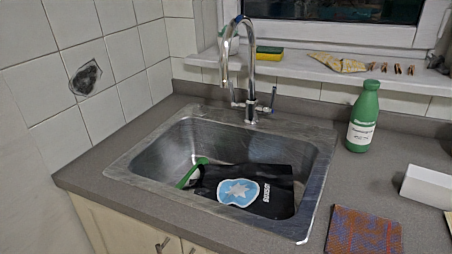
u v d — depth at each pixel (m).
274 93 0.888
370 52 0.983
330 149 0.821
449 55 0.846
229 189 0.925
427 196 0.628
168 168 1.000
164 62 1.132
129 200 0.693
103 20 0.839
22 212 0.737
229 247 0.572
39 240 0.797
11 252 0.732
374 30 0.927
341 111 0.935
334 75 0.855
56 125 0.773
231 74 1.069
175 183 0.974
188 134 1.059
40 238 0.798
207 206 0.660
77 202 0.847
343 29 0.965
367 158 0.785
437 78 0.793
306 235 0.580
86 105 0.846
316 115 0.981
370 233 0.574
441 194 0.609
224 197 0.899
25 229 0.753
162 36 1.090
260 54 0.985
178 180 0.986
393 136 0.868
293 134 0.900
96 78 0.858
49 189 0.793
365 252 0.538
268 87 1.028
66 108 0.790
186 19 1.039
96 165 0.817
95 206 0.805
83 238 0.939
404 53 0.940
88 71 0.829
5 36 0.624
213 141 1.037
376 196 0.666
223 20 1.141
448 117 0.820
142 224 0.733
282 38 1.072
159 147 0.939
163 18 1.075
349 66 0.861
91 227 0.894
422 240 0.562
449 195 0.600
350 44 0.999
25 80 0.679
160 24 1.066
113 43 0.889
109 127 0.943
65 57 0.757
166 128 0.969
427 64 0.887
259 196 0.871
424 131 0.852
